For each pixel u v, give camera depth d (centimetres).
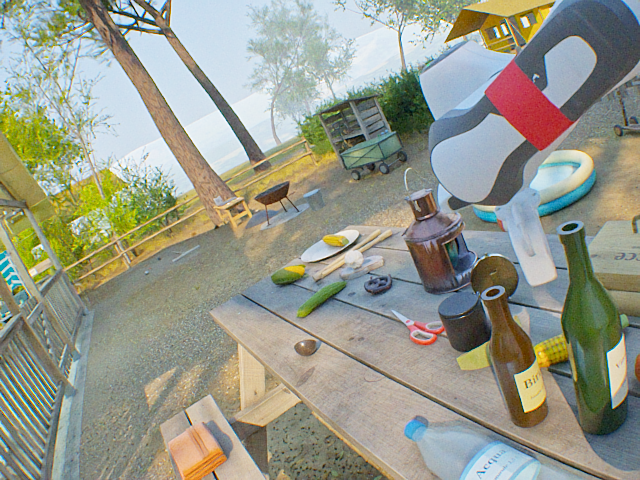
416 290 114.7
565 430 53.3
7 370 265.9
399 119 894.5
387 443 68.7
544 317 79.1
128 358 404.5
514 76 28.6
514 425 59.4
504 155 33.9
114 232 1083.0
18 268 448.8
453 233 101.8
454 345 81.9
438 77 45.4
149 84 889.5
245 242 660.0
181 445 138.2
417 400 75.5
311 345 105.7
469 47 44.0
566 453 49.6
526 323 80.3
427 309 103.3
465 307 78.9
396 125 900.6
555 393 60.7
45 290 508.6
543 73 26.6
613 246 72.1
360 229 187.9
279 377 106.9
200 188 964.5
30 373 309.9
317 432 194.1
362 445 71.1
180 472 127.5
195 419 161.6
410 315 104.4
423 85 48.1
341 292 135.7
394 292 119.5
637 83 405.3
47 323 436.4
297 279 161.4
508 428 59.4
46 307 464.7
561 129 28.4
